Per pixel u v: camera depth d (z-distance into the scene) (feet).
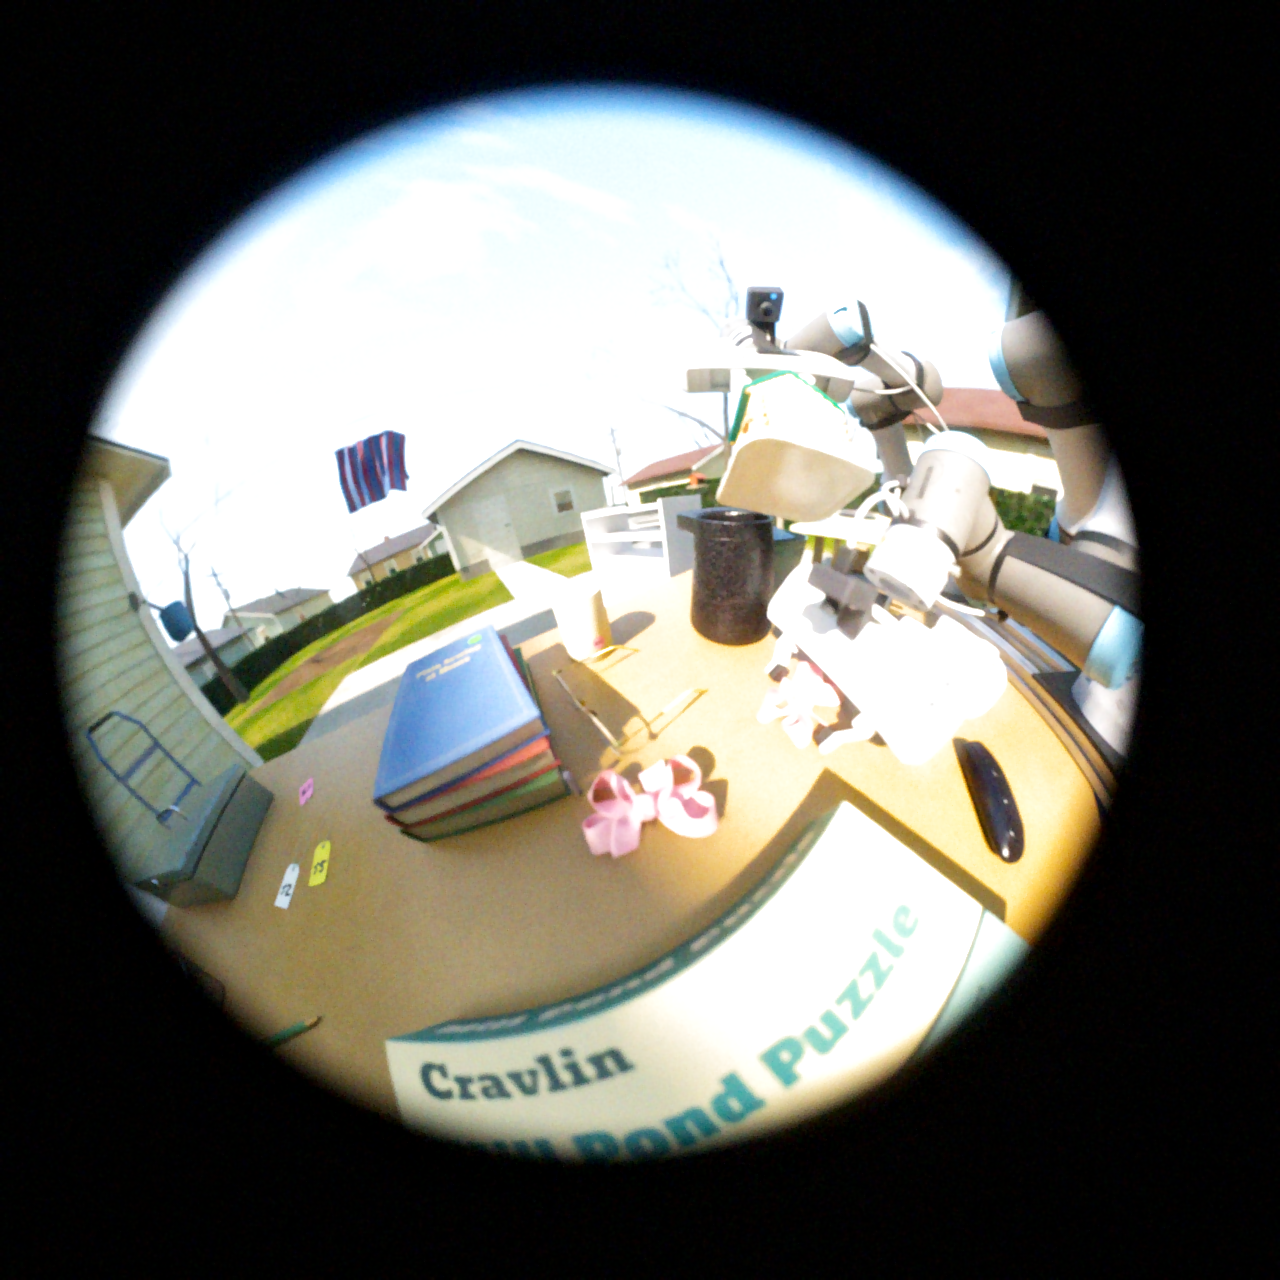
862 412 0.551
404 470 2.498
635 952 0.171
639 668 0.918
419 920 0.194
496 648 0.749
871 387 0.398
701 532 0.776
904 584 0.260
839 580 0.298
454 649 0.815
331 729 3.964
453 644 0.860
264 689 8.396
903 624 0.259
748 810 0.365
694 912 0.218
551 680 0.964
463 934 0.191
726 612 0.814
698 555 0.839
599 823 0.405
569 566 13.612
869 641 0.339
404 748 0.393
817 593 0.524
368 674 6.722
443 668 0.697
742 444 0.362
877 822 0.195
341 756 0.643
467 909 0.244
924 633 0.210
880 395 0.381
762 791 0.390
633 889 0.284
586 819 0.403
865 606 0.287
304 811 0.355
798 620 0.567
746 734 0.540
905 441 0.459
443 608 12.630
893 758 0.276
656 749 0.585
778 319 0.264
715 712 0.640
